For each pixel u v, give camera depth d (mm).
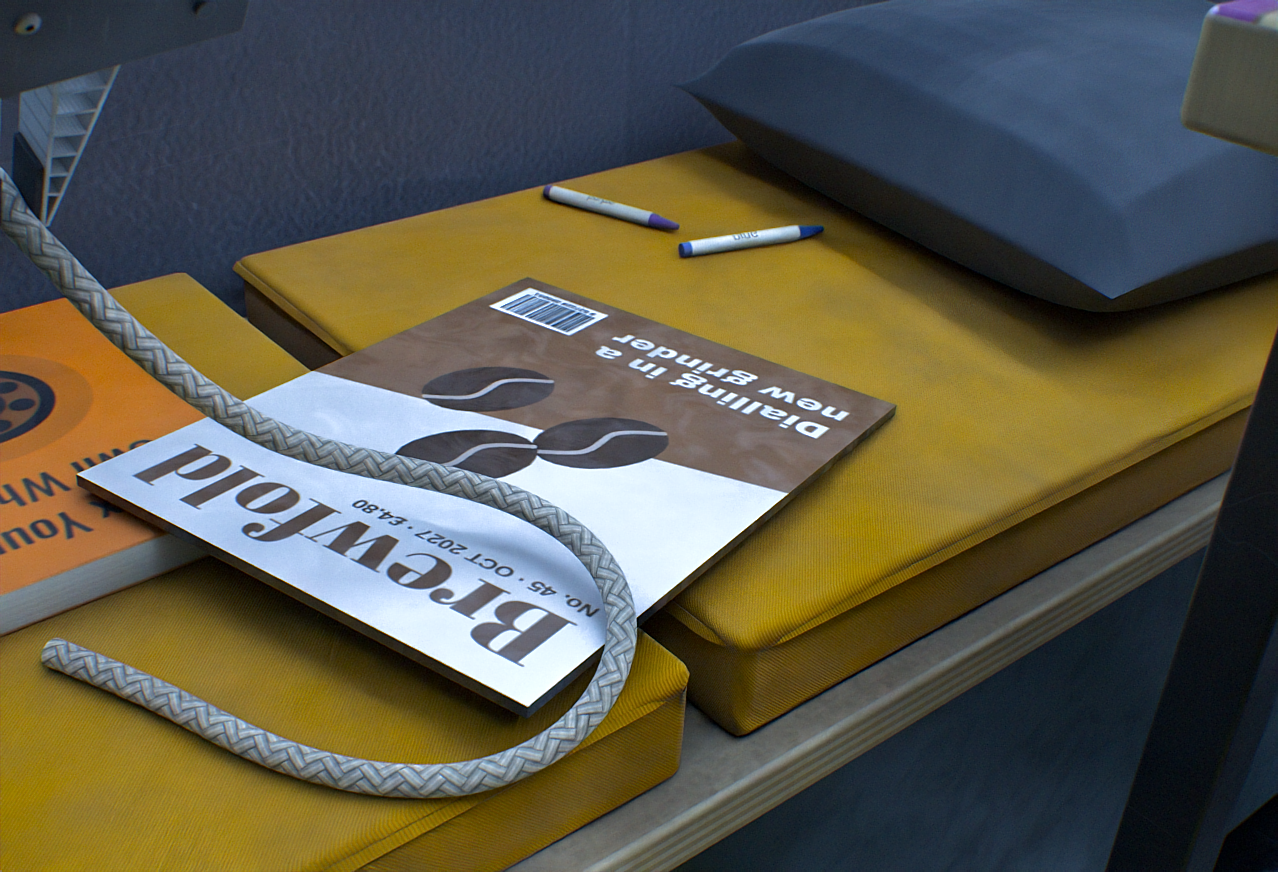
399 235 800
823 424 622
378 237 797
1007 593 620
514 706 439
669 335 691
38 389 599
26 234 418
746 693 519
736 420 618
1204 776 433
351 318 709
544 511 494
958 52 776
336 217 831
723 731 537
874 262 796
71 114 391
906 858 686
